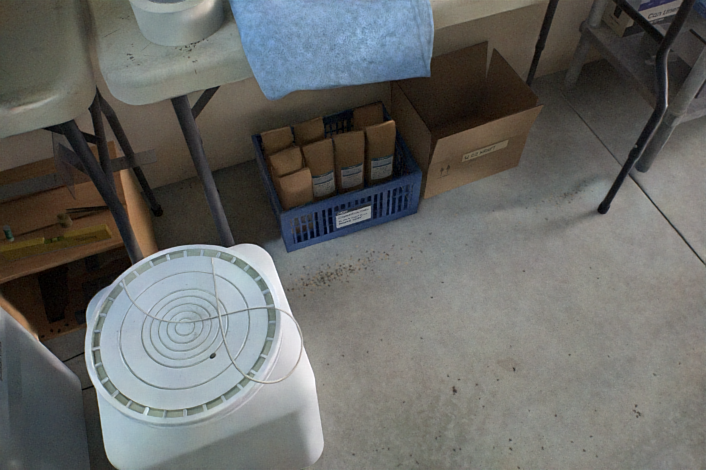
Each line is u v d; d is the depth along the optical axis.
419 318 1.529
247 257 1.043
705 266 1.612
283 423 0.991
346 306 1.552
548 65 1.998
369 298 1.564
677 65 1.645
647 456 1.326
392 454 1.337
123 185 1.415
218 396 0.904
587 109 1.952
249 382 0.912
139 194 1.643
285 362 0.980
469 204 1.736
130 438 0.918
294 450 1.158
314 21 0.730
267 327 0.969
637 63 1.707
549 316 1.527
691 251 1.633
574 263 1.617
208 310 0.988
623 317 1.523
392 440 1.355
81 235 1.283
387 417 1.385
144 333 0.965
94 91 0.756
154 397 0.904
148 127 1.582
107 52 0.746
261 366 0.926
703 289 1.565
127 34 0.766
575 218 1.702
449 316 1.531
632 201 1.734
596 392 1.412
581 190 1.760
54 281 1.540
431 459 1.330
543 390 1.417
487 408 1.394
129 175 1.568
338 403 1.406
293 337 1.026
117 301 0.999
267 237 1.679
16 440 1.008
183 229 1.698
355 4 0.744
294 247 1.630
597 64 2.079
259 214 1.725
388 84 1.788
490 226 1.690
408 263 1.624
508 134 1.650
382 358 1.468
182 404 0.898
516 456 1.331
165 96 0.751
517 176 1.794
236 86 1.582
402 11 0.753
